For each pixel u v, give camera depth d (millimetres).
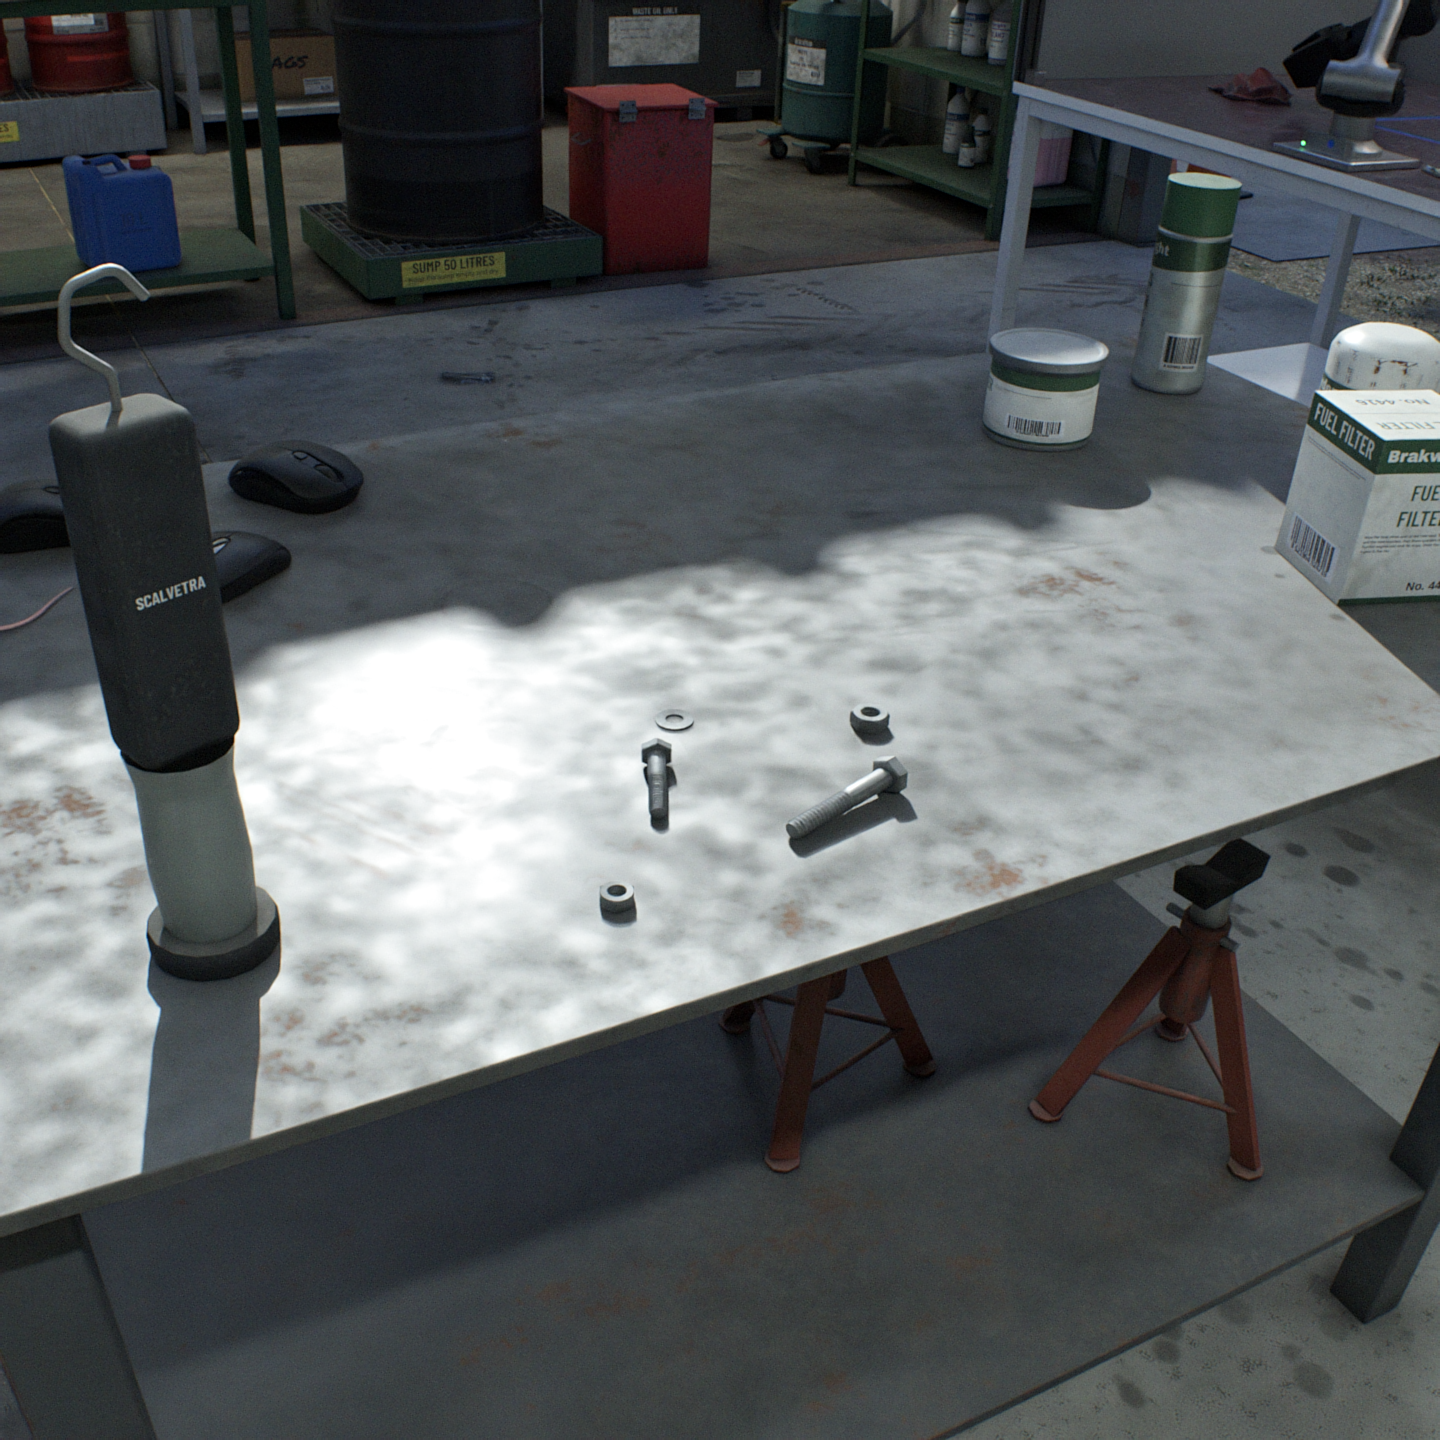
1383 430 997
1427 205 2120
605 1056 1499
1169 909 1367
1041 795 839
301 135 6270
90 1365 687
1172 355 1392
